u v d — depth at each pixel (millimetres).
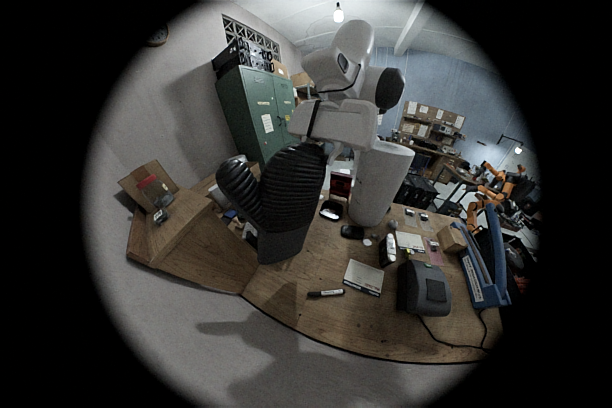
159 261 112
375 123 132
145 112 318
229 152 1204
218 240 246
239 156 1147
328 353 182
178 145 655
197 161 873
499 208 168
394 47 1101
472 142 1473
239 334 132
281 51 1192
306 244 498
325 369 115
